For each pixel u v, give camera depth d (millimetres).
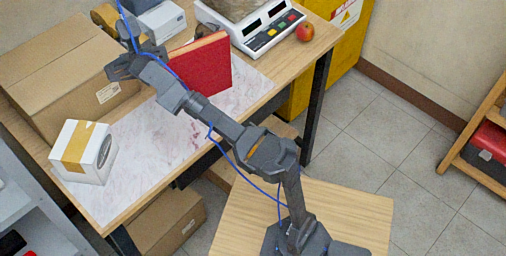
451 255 1915
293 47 1428
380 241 1246
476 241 1952
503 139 1883
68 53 1183
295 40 1446
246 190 1334
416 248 1931
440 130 2295
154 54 1047
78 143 1072
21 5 1238
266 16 1424
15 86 1114
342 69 2338
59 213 1169
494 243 1948
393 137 2267
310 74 2050
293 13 1462
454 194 2084
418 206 2046
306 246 1151
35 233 1381
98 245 1923
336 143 2242
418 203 2055
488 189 2101
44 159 1177
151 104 1287
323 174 2138
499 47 1834
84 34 1226
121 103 1285
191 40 1422
